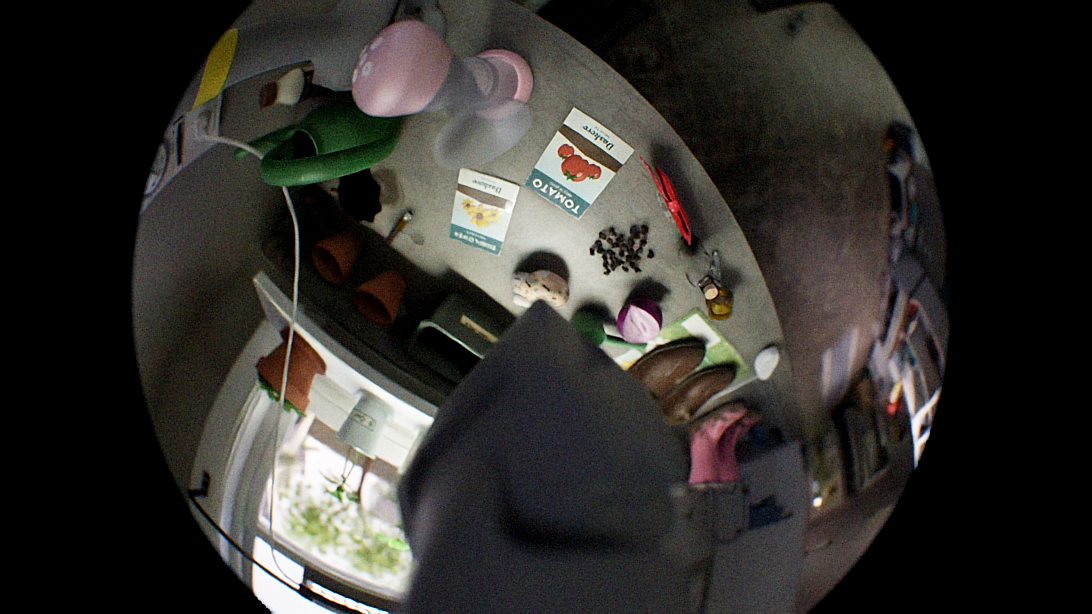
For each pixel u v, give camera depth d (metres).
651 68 0.726
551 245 0.360
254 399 0.234
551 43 0.187
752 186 0.927
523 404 0.050
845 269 0.945
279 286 0.372
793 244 1.027
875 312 0.975
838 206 0.743
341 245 0.359
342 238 0.367
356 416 0.307
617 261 0.357
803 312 1.291
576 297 0.413
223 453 0.116
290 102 0.150
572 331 0.088
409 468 0.073
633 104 0.219
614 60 0.740
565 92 0.225
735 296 0.350
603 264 0.357
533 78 0.218
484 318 0.457
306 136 0.201
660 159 0.254
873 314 0.999
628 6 0.471
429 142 0.282
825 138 0.560
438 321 0.383
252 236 0.311
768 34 0.363
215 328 0.207
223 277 0.244
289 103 0.151
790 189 0.847
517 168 0.294
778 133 0.699
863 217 0.659
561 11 0.582
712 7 0.404
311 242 0.440
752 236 1.093
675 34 0.580
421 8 0.138
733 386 0.511
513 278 0.362
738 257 0.307
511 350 0.076
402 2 0.101
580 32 0.645
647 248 0.334
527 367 0.054
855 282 0.952
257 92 0.115
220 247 0.208
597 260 0.362
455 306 0.424
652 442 0.050
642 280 0.369
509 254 0.382
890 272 0.624
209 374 0.163
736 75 0.609
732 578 0.496
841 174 0.618
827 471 2.555
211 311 0.206
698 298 0.369
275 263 0.366
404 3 0.105
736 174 0.921
